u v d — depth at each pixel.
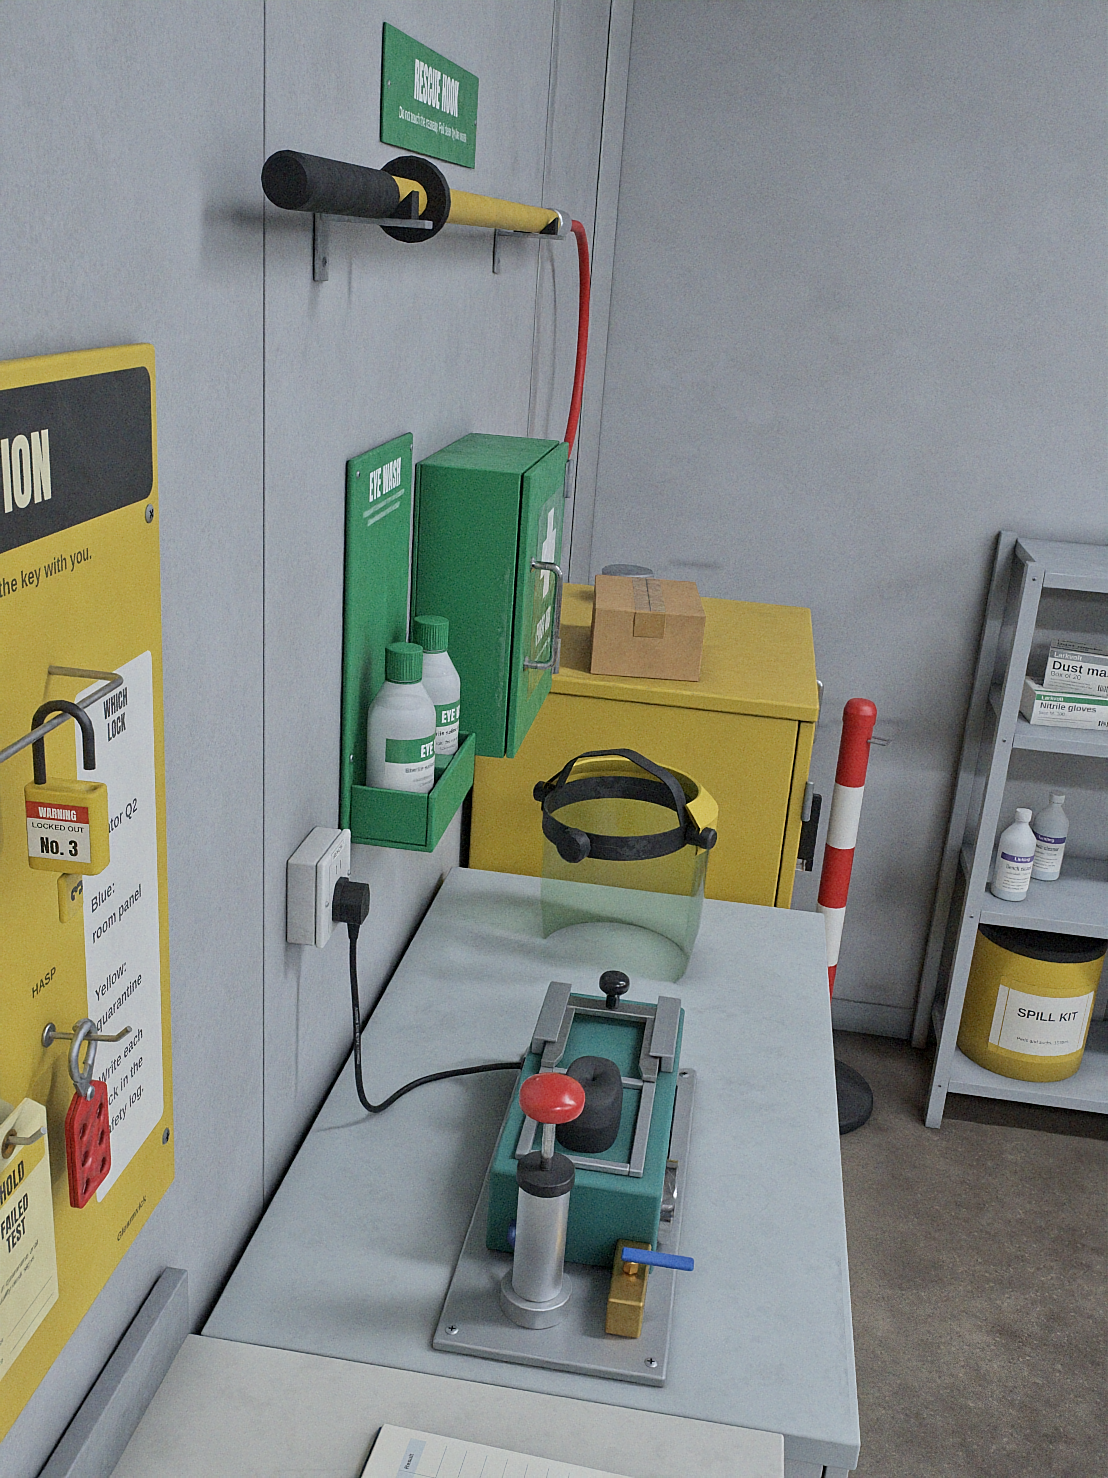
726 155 2.823
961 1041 3.116
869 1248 2.653
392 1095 1.471
